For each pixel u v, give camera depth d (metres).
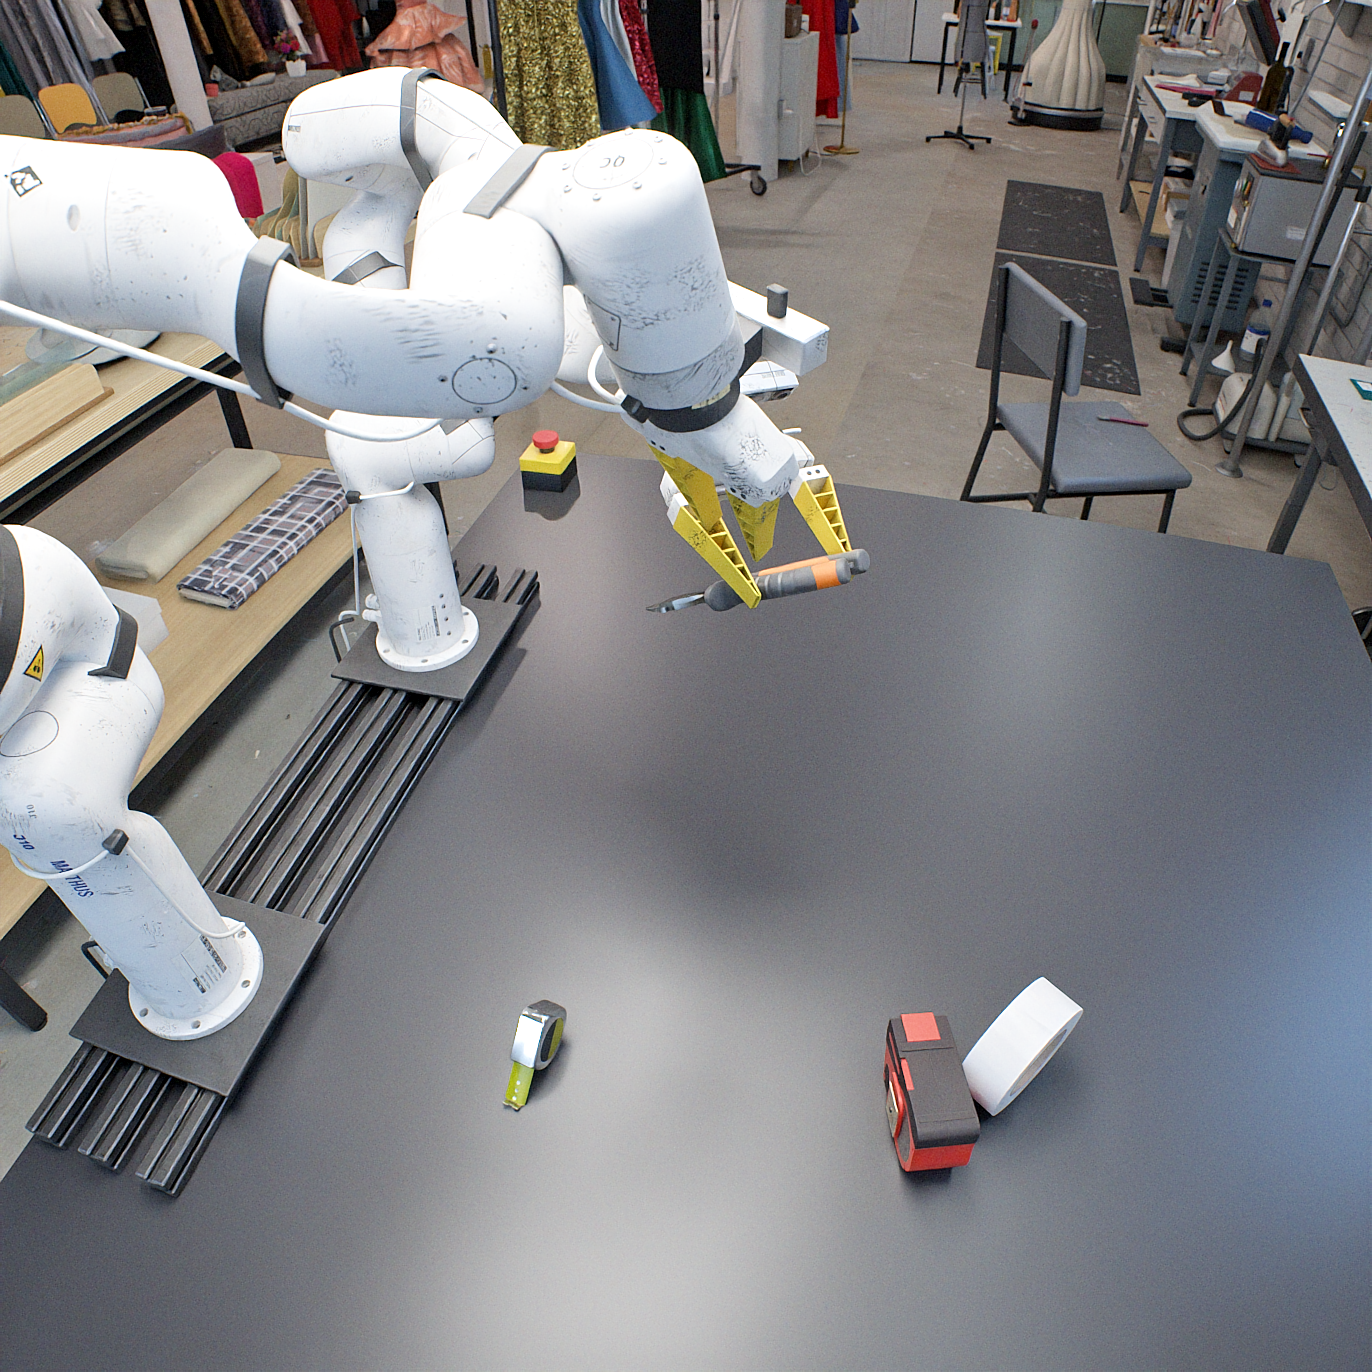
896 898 0.898
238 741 2.099
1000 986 0.824
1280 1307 0.609
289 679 2.255
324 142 0.769
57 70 6.517
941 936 0.865
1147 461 2.080
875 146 6.740
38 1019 1.535
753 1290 0.640
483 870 0.927
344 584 2.542
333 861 0.897
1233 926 0.859
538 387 0.424
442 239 0.407
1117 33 9.893
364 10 10.304
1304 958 0.828
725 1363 0.602
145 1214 0.668
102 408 1.392
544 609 1.235
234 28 8.047
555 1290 0.640
